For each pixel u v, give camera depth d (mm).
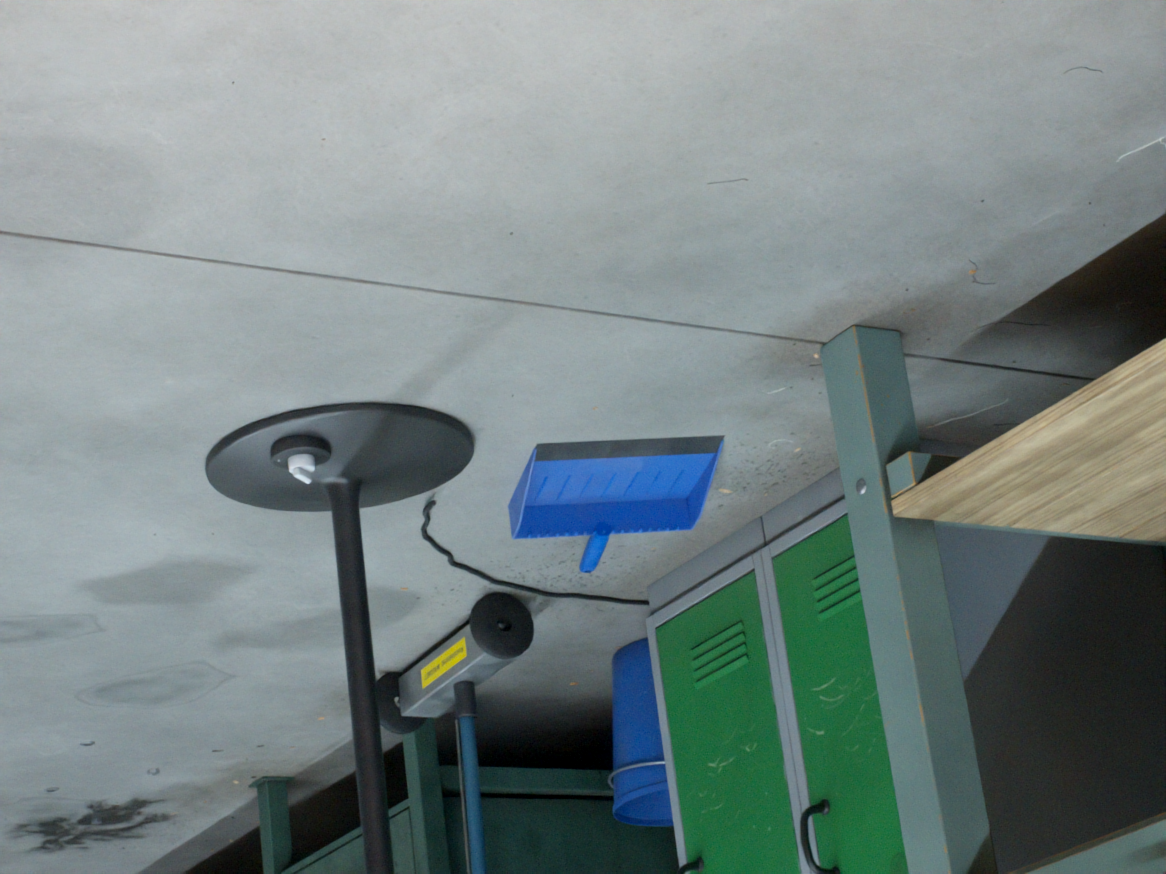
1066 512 3065
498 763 4731
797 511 3600
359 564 3196
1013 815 3303
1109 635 3511
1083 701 3440
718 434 3364
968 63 2538
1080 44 2531
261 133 2488
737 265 2898
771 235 2838
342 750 4519
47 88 2362
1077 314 3149
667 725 3801
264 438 3138
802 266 2922
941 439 3484
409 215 2685
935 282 3009
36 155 2472
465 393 3134
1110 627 3518
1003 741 3341
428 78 2433
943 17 2449
